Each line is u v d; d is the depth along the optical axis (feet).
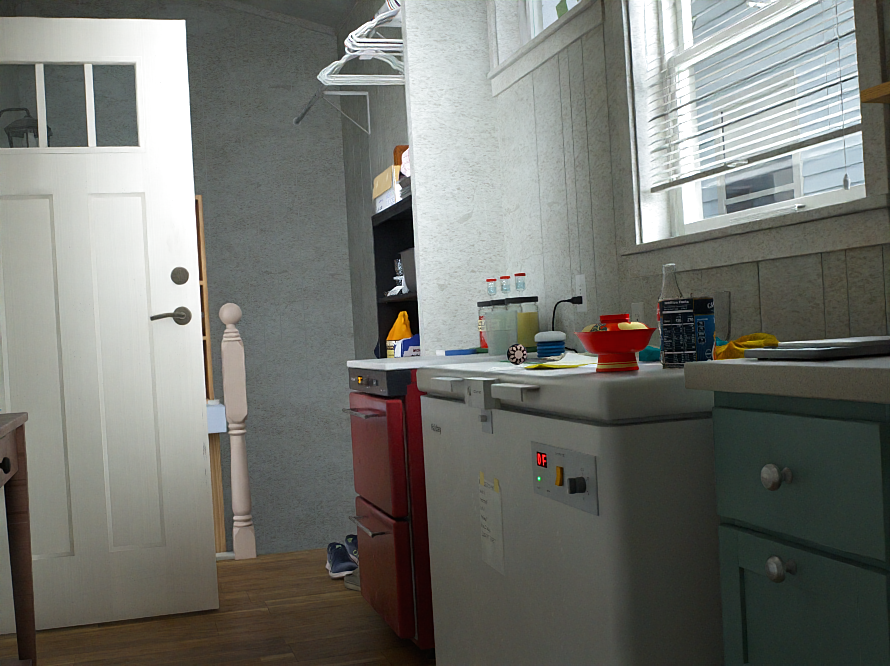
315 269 20.905
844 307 6.417
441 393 7.547
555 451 5.490
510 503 6.247
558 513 5.524
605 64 9.425
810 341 4.660
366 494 10.652
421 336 12.110
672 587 4.988
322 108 20.975
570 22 10.007
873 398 3.580
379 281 14.390
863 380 3.625
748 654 4.627
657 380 4.983
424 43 12.033
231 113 20.461
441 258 12.066
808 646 4.193
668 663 4.978
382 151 17.836
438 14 12.084
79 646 10.769
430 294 12.024
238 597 12.518
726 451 4.669
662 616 4.971
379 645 10.272
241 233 20.496
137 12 19.968
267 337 20.621
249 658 10.072
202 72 20.309
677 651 4.993
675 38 8.383
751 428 4.465
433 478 7.887
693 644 5.017
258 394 20.560
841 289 6.435
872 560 3.849
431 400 7.815
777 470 4.163
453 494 7.397
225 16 20.444
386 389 9.570
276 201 20.697
